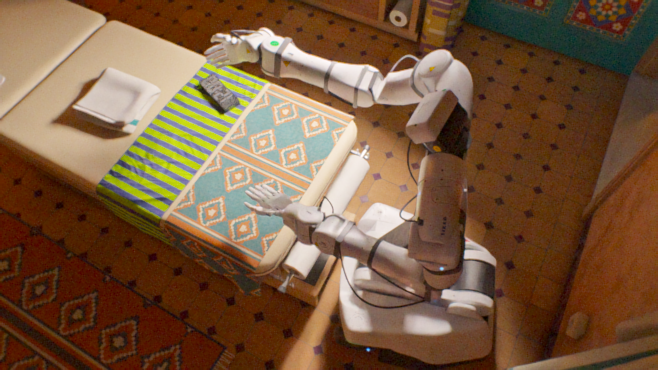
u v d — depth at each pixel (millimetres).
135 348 2124
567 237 2345
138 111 1816
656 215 1563
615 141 2618
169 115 1863
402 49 3000
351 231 1365
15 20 2157
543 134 2653
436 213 1025
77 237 2408
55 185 2564
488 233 2366
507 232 2366
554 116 2712
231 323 2175
